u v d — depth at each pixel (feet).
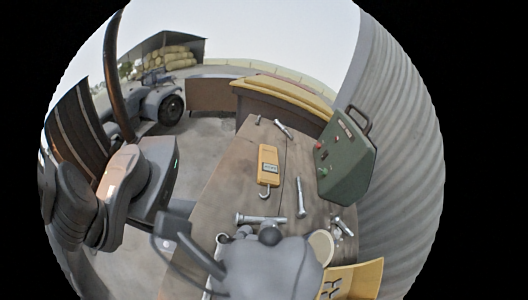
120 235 0.402
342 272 0.568
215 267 0.198
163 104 4.301
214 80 4.778
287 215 0.944
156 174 0.883
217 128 6.121
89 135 0.375
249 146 1.358
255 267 0.195
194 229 0.769
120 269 1.420
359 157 0.584
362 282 0.313
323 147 1.221
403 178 0.506
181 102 5.368
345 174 0.749
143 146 1.042
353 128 0.664
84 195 0.174
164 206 0.924
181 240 0.211
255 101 1.874
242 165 1.180
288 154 1.399
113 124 2.173
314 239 0.715
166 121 4.955
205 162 4.691
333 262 0.667
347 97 2.786
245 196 0.995
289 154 1.402
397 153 0.665
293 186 1.131
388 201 0.795
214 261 0.212
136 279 1.518
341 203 1.023
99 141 0.542
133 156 0.642
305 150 1.527
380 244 0.628
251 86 1.613
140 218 0.640
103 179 0.464
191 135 5.541
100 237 0.250
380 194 1.044
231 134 5.958
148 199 0.742
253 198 0.995
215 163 4.736
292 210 0.977
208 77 4.579
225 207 0.914
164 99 4.250
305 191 1.117
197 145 5.180
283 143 1.509
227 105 6.144
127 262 1.748
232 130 6.177
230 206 0.925
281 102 1.672
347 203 0.985
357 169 0.649
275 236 0.283
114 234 0.347
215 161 4.794
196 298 0.442
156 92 3.725
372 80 0.908
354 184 0.764
